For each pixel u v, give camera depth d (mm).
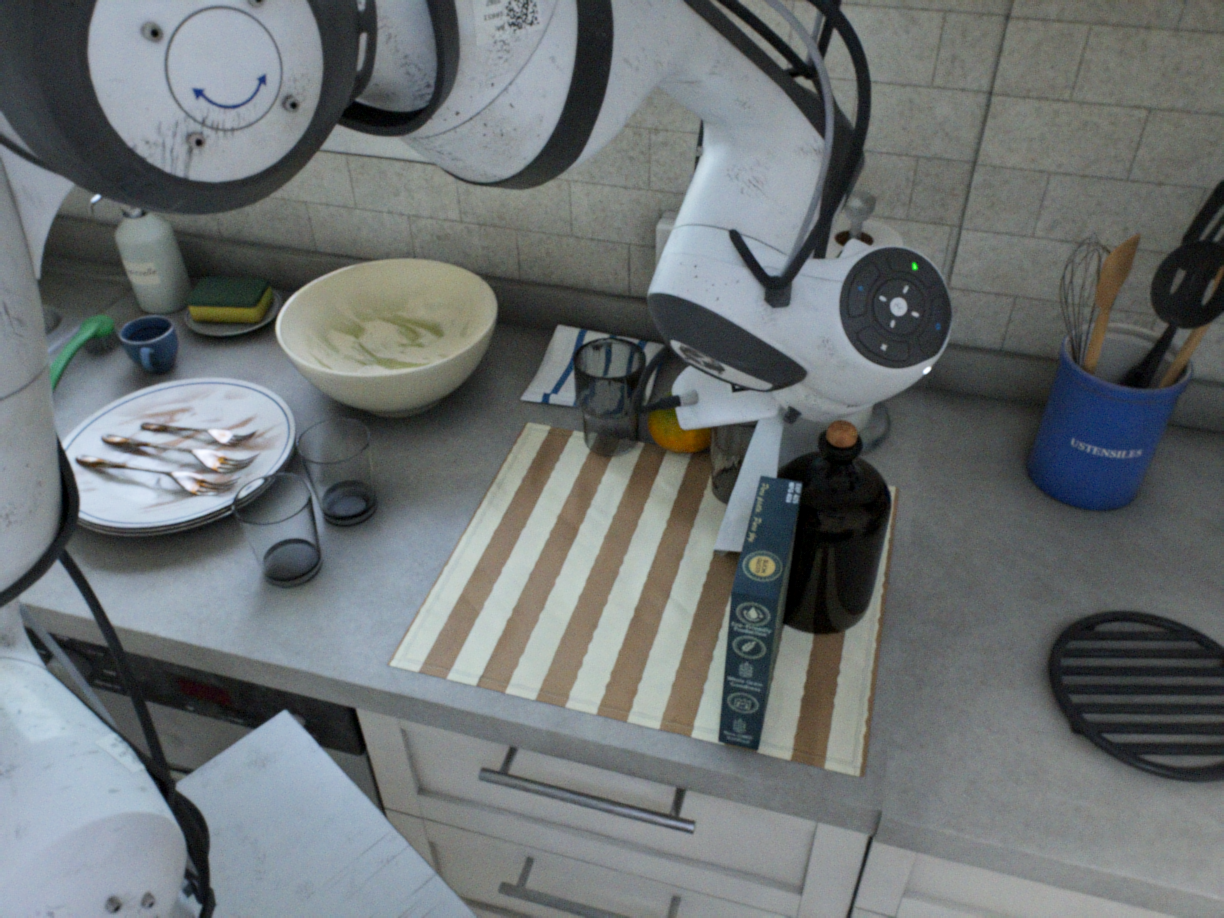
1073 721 879
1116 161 1051
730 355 620
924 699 914
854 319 574
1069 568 1034
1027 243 1131
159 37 273
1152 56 982
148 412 1209
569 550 1060
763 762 867
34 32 268
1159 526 1079
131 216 1341
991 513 1097
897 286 578
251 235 1439
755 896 1014
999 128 1063
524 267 1344
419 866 765
